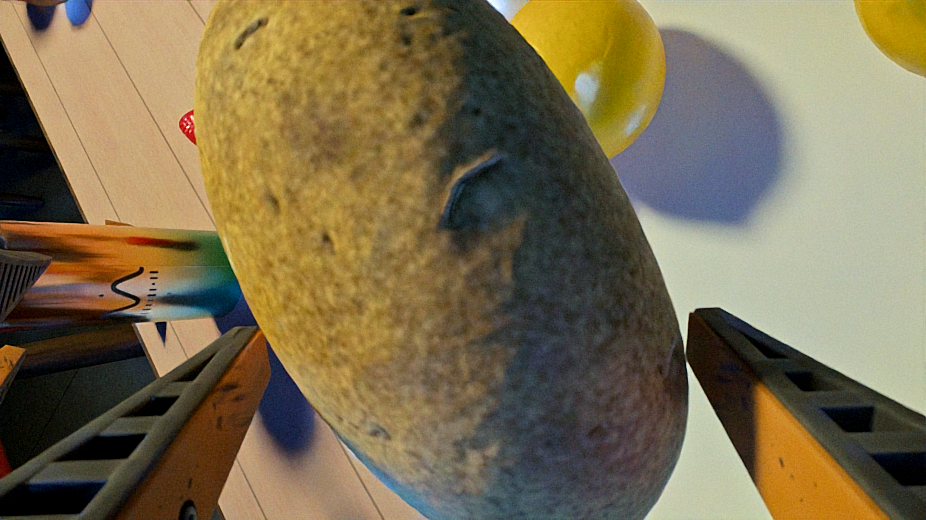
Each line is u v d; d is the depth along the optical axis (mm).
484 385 80
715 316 105
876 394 79
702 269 255
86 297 354
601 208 85
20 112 2463
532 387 80
